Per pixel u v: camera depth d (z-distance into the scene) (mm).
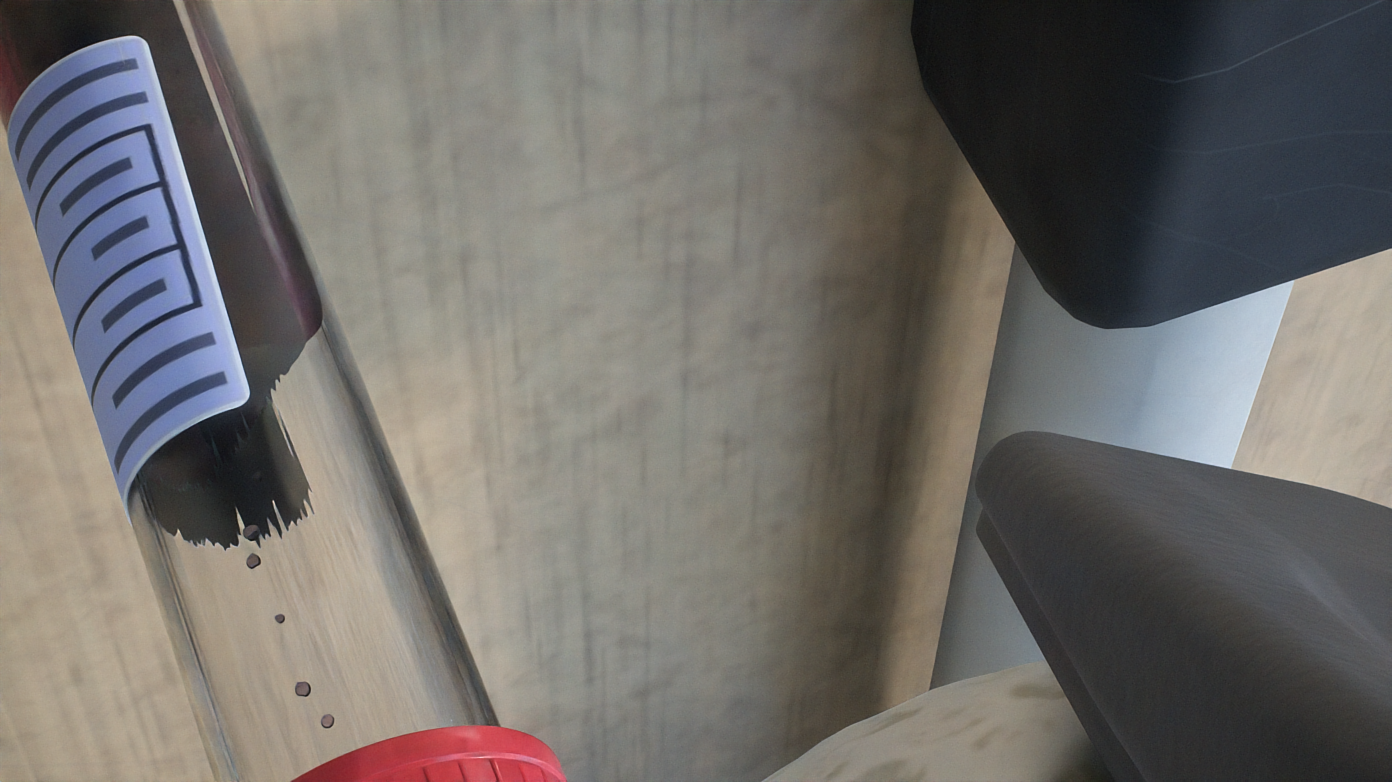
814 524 318
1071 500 67
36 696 283
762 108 250
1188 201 212
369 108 229
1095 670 63
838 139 258
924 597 345
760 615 331
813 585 330
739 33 240
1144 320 226
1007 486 71
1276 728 53
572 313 265
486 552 295
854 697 361
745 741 359
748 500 307
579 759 344
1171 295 222
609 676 329
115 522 264
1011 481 71
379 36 222
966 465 321
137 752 301
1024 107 219
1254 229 219
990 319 296
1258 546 65
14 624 271
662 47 237
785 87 249
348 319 252
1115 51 200
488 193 244
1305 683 53
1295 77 203
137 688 290
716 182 256
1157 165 208
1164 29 196
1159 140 205
